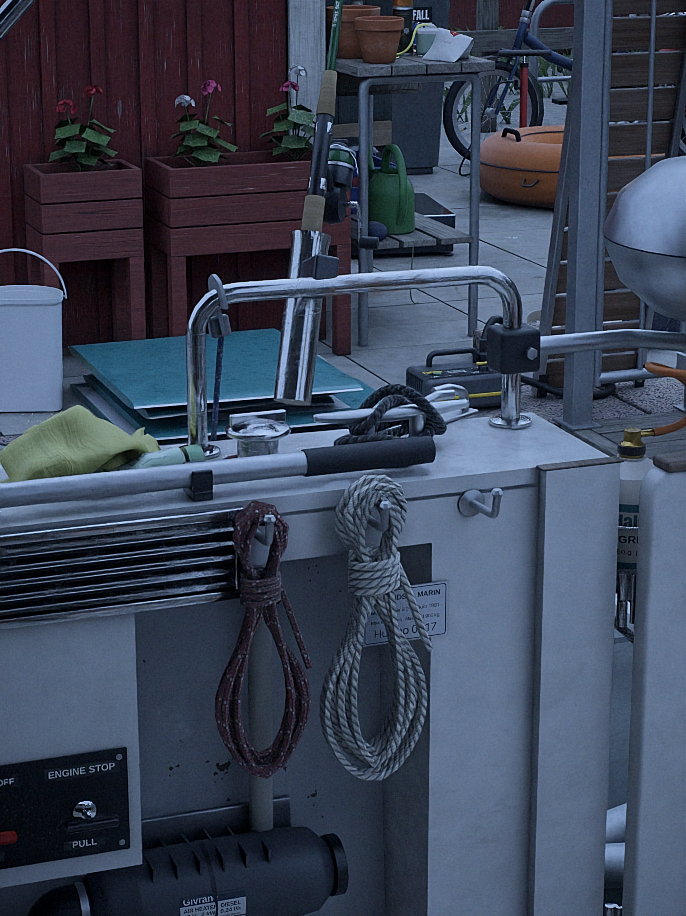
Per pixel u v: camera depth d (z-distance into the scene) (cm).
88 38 625.6
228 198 624.0
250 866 266.8
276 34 645.2
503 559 261.0
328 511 250.9
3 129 622.6
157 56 634.2
